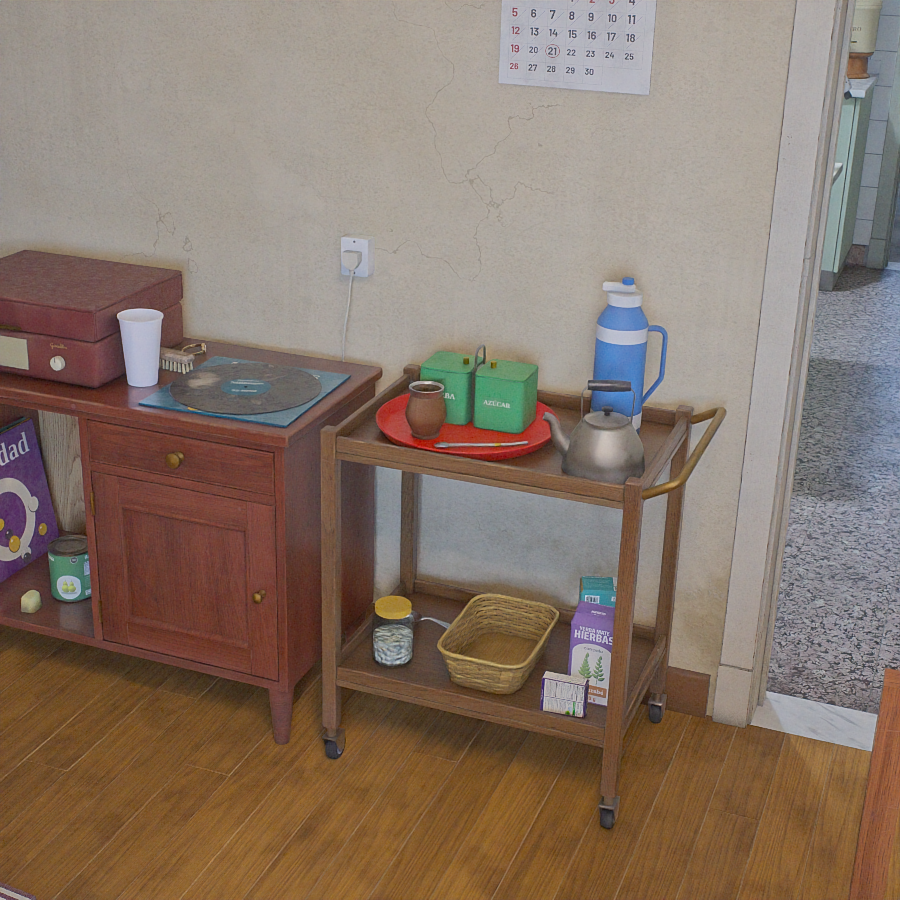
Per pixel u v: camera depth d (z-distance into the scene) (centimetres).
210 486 272.3
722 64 257.6
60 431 334.5
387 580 323.6
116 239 318.3
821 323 579.7
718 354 276.7
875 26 610.9
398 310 298.8
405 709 304.3
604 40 262.9
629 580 245.5
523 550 307.9
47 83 310.7
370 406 274.3
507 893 250.3
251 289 310.0
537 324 288.4
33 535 329.0
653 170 268.9
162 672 315.6
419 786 278.8
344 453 258.3
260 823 266.7
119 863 254.9
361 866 256.0
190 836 262.6
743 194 264.3
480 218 284.9
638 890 252.0
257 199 301.8
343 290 301.9
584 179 274.3
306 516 277.6
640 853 261.5
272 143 295.9
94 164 313.5
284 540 270.3
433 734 295.8
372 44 280.5
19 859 255.2
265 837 262.9
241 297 311.6
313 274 303.1
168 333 299.3
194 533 278.7
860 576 368.7
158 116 303.5
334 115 288.7
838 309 599.5
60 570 308.4
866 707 310.1
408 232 291.7
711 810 274.2
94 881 250.3
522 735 296.3
